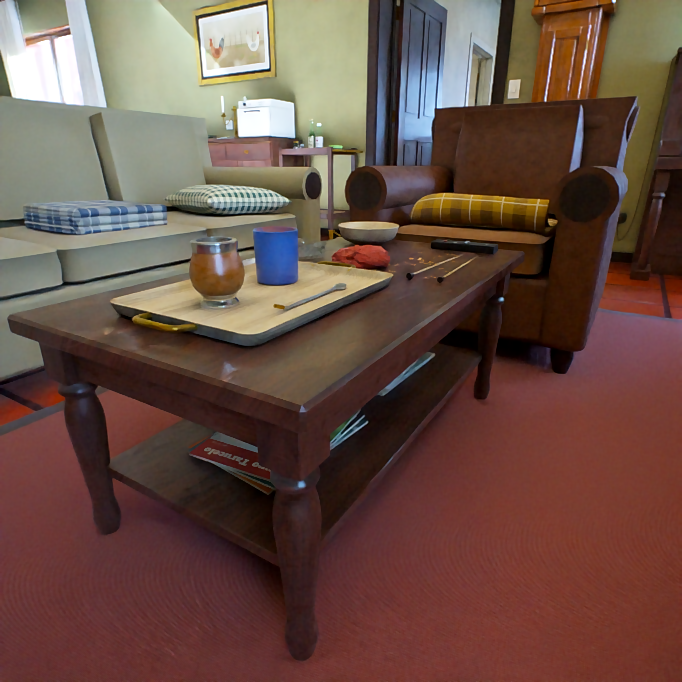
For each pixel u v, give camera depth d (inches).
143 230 62.16
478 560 31.27
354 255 38.58
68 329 24.89
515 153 74.47
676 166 99.34
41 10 223.47
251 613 27.54
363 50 149.44
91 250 54.69
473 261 42.89
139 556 31.53
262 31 165.60
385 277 34.40
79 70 211.78
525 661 24.90
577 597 28.61
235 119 179.25
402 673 24.30
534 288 56.69
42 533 33.48
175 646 25.64
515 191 75.72
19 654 25.20
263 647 25.59
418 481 39.09
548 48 115.70
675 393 54.35
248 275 36.33
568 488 38.28
